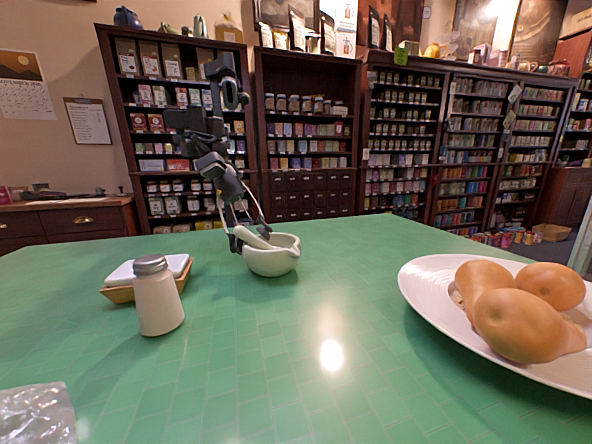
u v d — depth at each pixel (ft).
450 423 0.695
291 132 6.376
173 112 1.668
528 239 8.877
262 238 1.743
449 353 0.941
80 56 5.330
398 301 1.284
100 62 5.457
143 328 1.022
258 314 1.188
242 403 0.756
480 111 8.224
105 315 1.198
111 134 5.870
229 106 3.221
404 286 1.158
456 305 1.065
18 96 5.199
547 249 8.447
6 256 1.971
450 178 8.501
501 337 0.693
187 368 0.886
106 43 4.696
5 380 0.853
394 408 0.736
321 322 1.125
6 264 1.816
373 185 7.568
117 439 0.666
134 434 0.677
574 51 8.975
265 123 6.201
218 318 1.162
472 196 9.288
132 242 2.272
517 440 0.654
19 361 0.932
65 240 4.990
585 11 8.840
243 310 1.222
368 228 2.644
